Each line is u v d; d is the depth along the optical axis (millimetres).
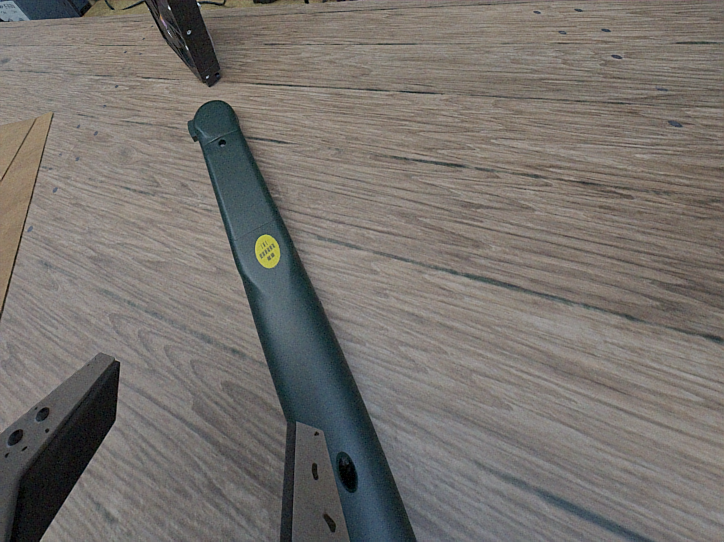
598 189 131
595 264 114
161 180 195
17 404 128
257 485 97
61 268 168
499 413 95
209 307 136
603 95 162
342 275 132
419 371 106
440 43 221
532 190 138
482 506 84
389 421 99
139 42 345
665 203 122
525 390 97
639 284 108
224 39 303
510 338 106
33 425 51
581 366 98
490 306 113
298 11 306
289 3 535
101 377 62
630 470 83
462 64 202
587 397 93
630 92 159
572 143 148
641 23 189
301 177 171
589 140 147
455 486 88
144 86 278
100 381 61
